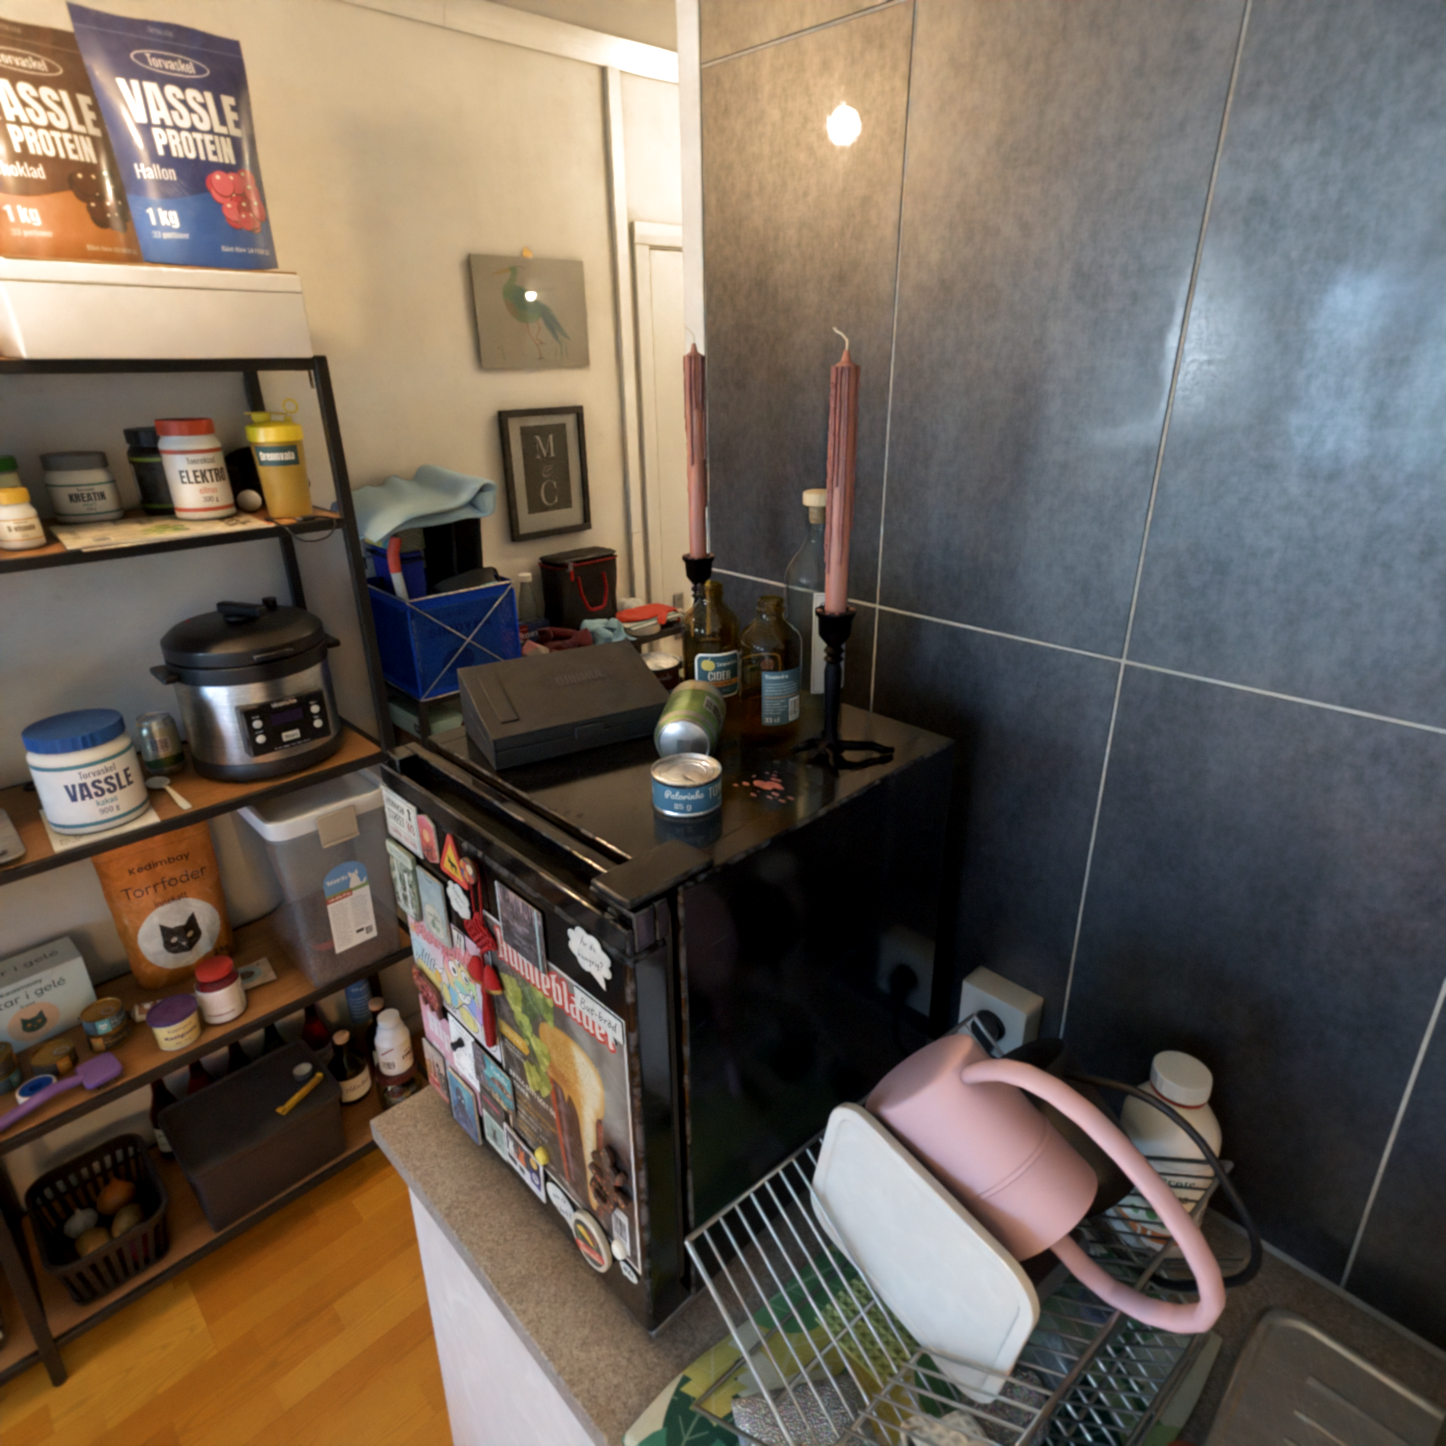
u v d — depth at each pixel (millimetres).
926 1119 720
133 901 1830
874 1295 790
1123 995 1009
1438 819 753
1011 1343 675
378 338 1980
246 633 1640
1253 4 698
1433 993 792
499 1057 958
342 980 1908
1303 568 770
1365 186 679
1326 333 717
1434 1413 830
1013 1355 677
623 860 770
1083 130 801
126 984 1916
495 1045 937
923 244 935
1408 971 801
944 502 997
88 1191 1940
